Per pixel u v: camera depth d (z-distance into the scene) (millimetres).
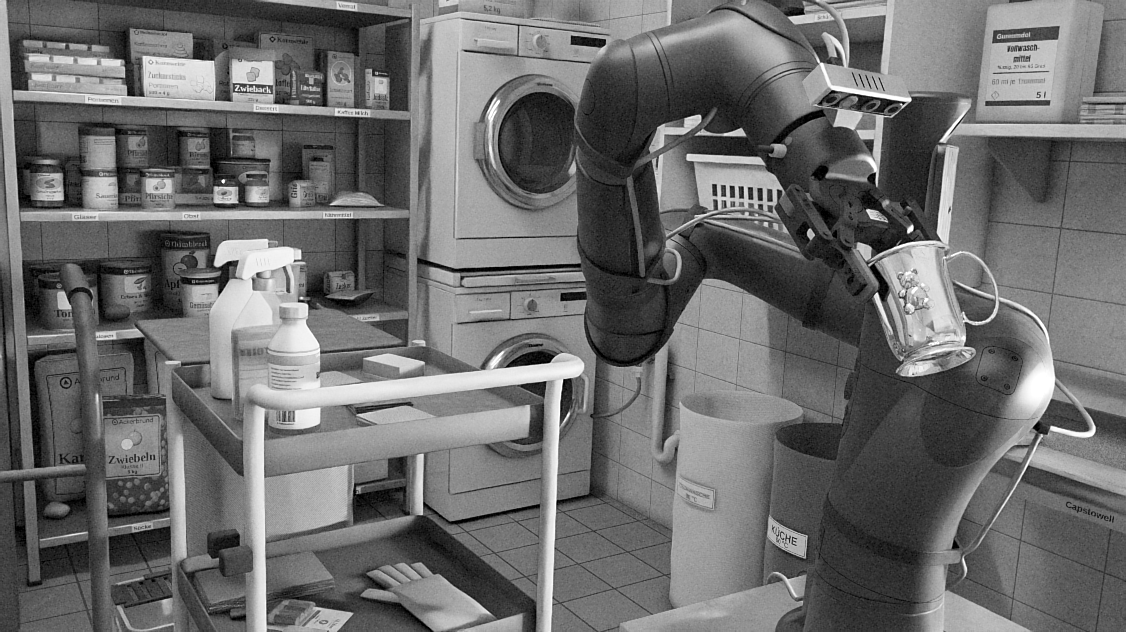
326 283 3575
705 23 872
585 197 979
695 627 1122
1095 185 2124
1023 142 2140
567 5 3798
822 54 2727
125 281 3129
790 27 864
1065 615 2243
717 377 3199
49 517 2992
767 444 2646
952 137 2215
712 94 875
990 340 968
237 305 1538
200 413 1426
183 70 2910
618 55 858
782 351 2944
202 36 3341
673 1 2638
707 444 2684
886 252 715
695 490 2718
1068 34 1944
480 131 3188
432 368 1825
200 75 2935
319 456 1297
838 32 2390
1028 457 1007
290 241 3628
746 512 2675
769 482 2671
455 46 3154
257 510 1236
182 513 1668
